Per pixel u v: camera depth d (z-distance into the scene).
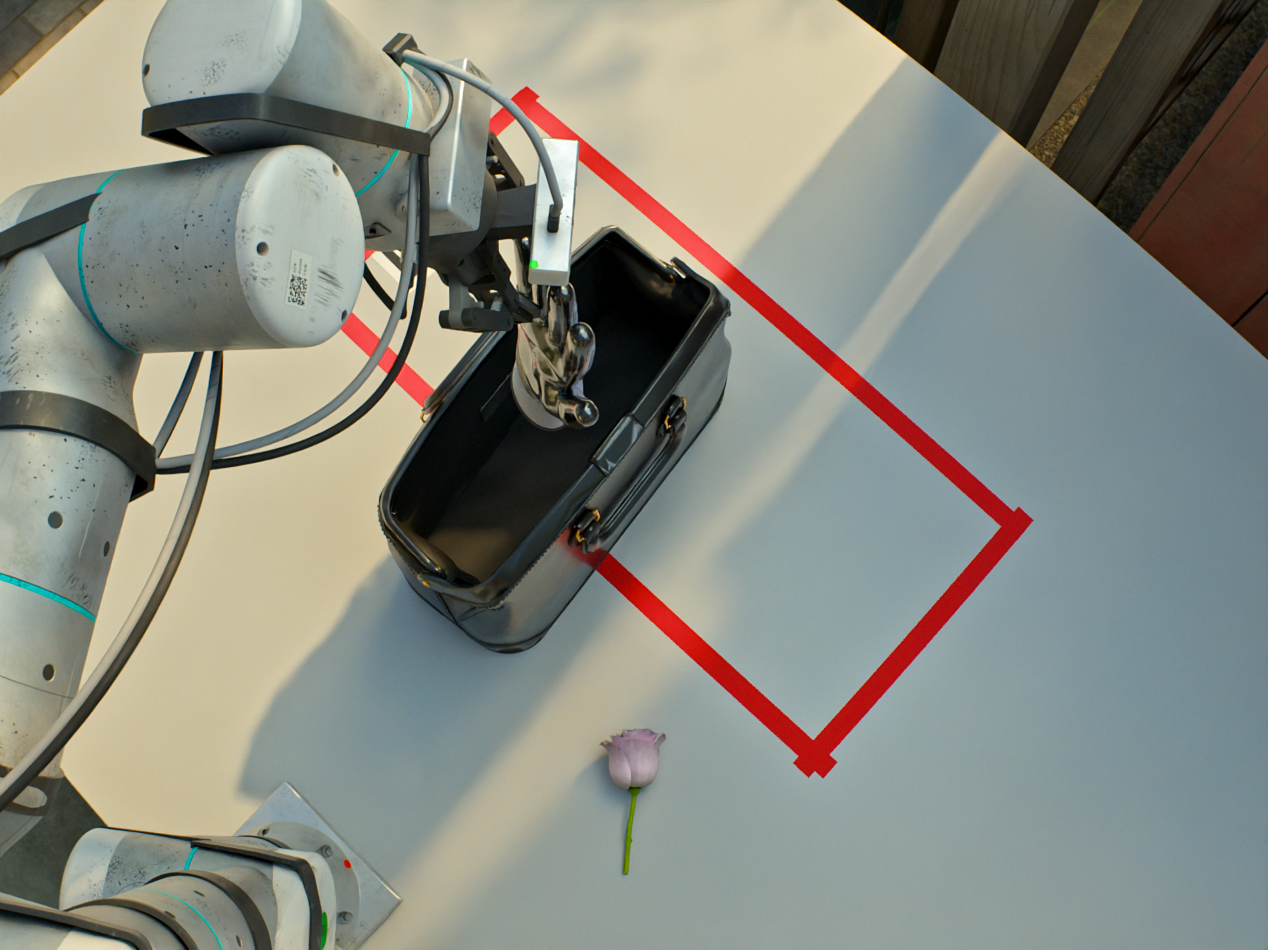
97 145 1.574
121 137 1.577
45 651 0.599
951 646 1.412
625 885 1.345
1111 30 2.651
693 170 1.561
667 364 1.216
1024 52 1.640
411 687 1.399
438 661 1.406
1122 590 1.428
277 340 0.635
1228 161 1.639
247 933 0.824
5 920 0.567
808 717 1.392
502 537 1.436
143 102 1.590
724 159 1.565
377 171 0.705
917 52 2.184
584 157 1.565
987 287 1.523
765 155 1.567
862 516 1.450
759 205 1.549
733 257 1.531
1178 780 1.371
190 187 0.623
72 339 0.649
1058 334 1.508
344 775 1.373
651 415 1.213
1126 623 1.418
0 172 1.566
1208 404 1.487
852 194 1.554
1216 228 1.763
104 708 1.388
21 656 0.588
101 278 0.639
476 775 1.375
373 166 0.700
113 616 1.416
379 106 0.683
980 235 1.541
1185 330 1.511
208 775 1.371
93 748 1.376
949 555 1.439
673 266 1.321
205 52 0.615
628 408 1.475
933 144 1.573
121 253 0.631
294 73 0.620
